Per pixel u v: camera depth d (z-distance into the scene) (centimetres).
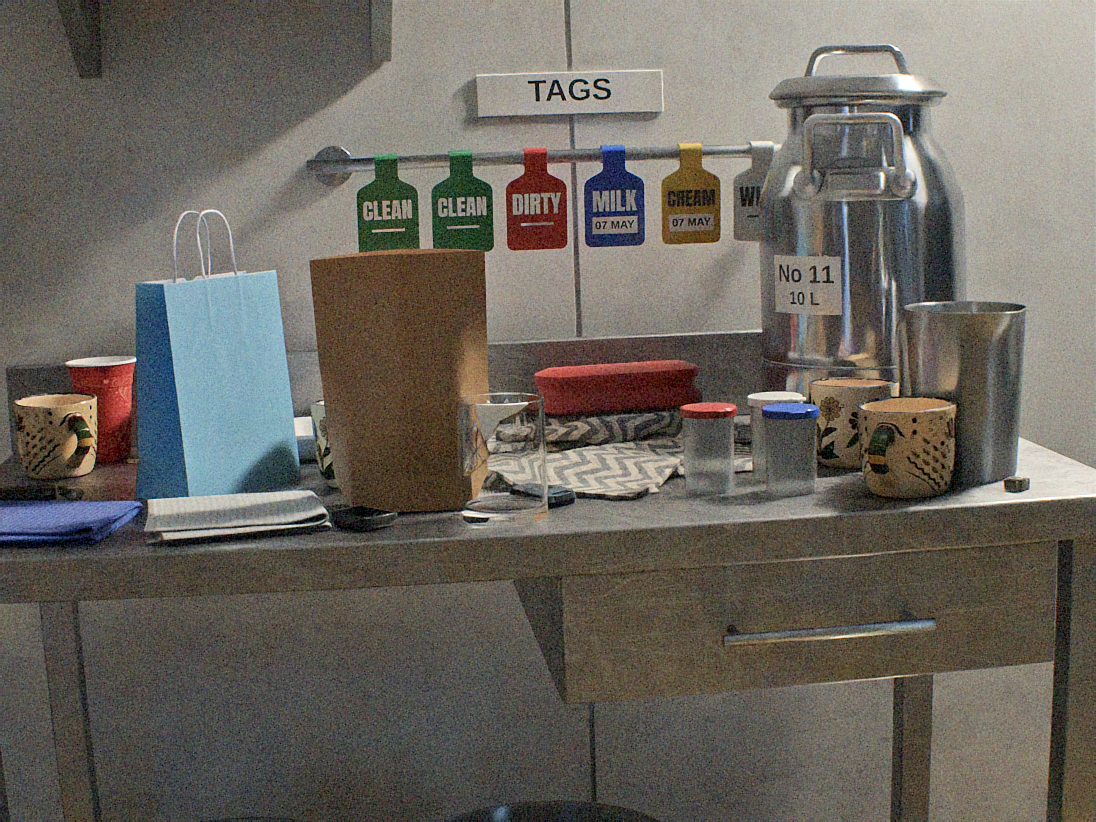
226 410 168.3
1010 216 214.9
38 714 210.9
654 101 208.2
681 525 148.7
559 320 210.9
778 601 153.7
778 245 183.8
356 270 156.2
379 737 215.6
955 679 222.4
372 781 216.3
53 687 199.0
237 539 148.6
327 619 212.9
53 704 199.3
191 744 213.3
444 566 147.0
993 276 215.7
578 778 218.9
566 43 206.7
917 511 150.7
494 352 203.6
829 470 170.1
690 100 208.9
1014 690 223.5
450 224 203.1
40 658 210.0
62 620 198.1
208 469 166.2
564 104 207.2
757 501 156.6
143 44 201.5
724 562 149.4
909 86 178.2
